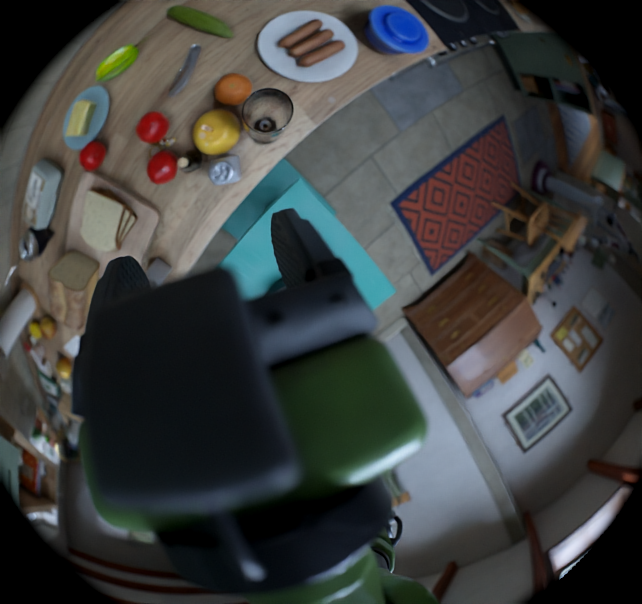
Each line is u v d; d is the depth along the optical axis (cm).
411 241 164.7
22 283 24.1
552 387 108.6
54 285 22.4
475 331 150.7
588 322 97.3
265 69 23.5
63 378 45.8
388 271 178.8
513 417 124.8
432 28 16.9
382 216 145.6
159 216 35.0
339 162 115.7
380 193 134.1
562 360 110.6
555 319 129.0
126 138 23.1
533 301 144.3
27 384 33.1
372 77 27.5
